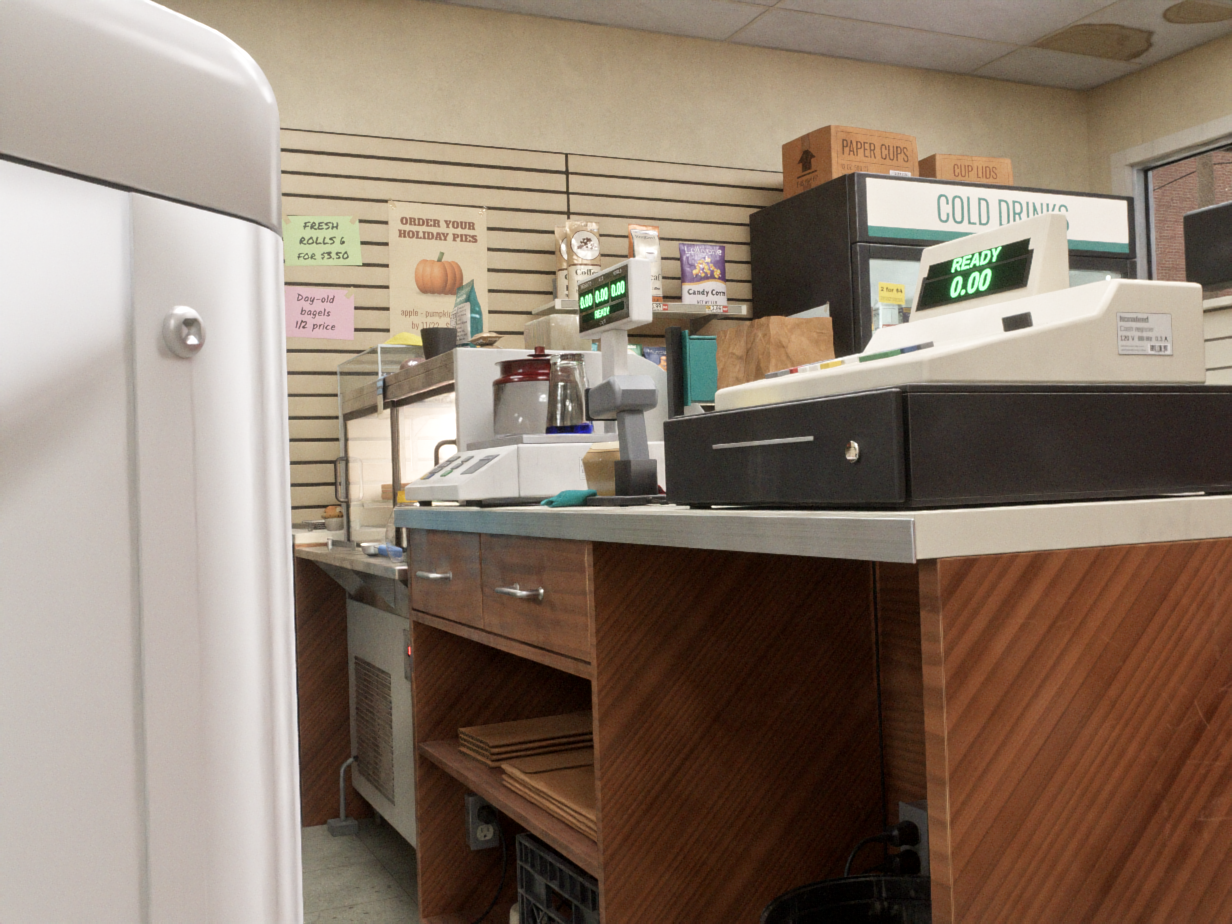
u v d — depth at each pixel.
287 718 0.207
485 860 2.399
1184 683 1.028
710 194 4.779
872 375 1.058
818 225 4.339
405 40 4.284
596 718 1.534
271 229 0.212
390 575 2.437
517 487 2.082
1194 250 1.351
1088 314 1.080
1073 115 5.591
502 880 2.243
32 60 0.164
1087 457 1.030
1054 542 0.973
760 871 1.619
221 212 0.197
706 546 1.210
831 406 1.027
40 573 0.163
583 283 2.438
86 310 0.172
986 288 1.269
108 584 0.173
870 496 0.980
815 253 4.361
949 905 0.921
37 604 0.163
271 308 0.207
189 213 0.189
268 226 0.209
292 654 0.212
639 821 1.548
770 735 1.633
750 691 1.622
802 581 1.661
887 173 4.528
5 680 0.158
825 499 1.039
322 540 3.494
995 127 5.395
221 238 0.195
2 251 0.160
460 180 4.354
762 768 1.626
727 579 1.613
